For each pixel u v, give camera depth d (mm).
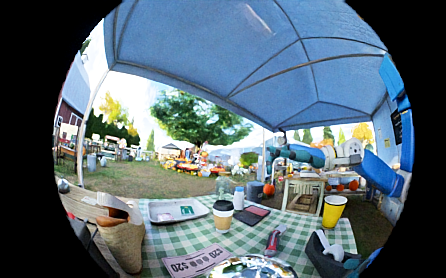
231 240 212
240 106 2335
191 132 8096
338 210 161
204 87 1666
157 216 247
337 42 417
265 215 349
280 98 2201
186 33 696
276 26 710
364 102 932
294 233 212
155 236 151
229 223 252
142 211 236
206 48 993
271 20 626
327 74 1218
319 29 432
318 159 178
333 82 1292
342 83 1102
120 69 594
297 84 1804
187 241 178
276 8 415
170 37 665
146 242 113
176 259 100
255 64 1380
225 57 1192
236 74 1534
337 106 1909
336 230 139
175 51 892
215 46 992
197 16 506
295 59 1237
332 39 439
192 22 570
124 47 392
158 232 172
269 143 14851
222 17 589
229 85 1738
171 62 1032
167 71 1147
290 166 8081
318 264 54
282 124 3341
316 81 1660
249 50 1124
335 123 1984
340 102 1705
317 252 83
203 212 368
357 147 118
